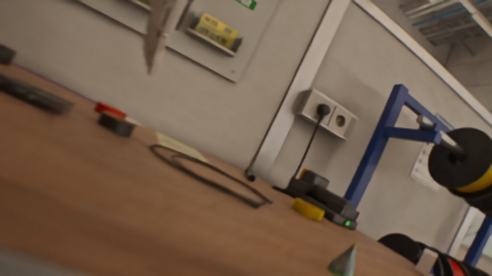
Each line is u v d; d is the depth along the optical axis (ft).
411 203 3.565
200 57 2.490
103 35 2.271
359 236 1.824
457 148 2.362
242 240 0.656
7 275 2.313
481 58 18.126
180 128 2.588
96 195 0.487
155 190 0.711
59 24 2.152
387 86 3.168
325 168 3.081
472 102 3.613
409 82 3.259
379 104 3.169
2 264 2.288
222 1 2.463
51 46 2.161
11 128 0.575
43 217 0.405
